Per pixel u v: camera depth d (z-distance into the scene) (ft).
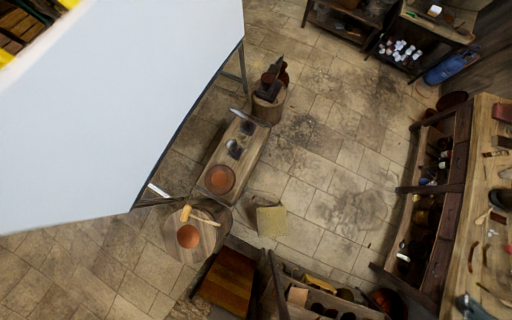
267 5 7.855
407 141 6.211
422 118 6.370
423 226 4.452
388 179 5.901
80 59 1.285
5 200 1.216
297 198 5.821
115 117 1.987
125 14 1.432
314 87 6.729
